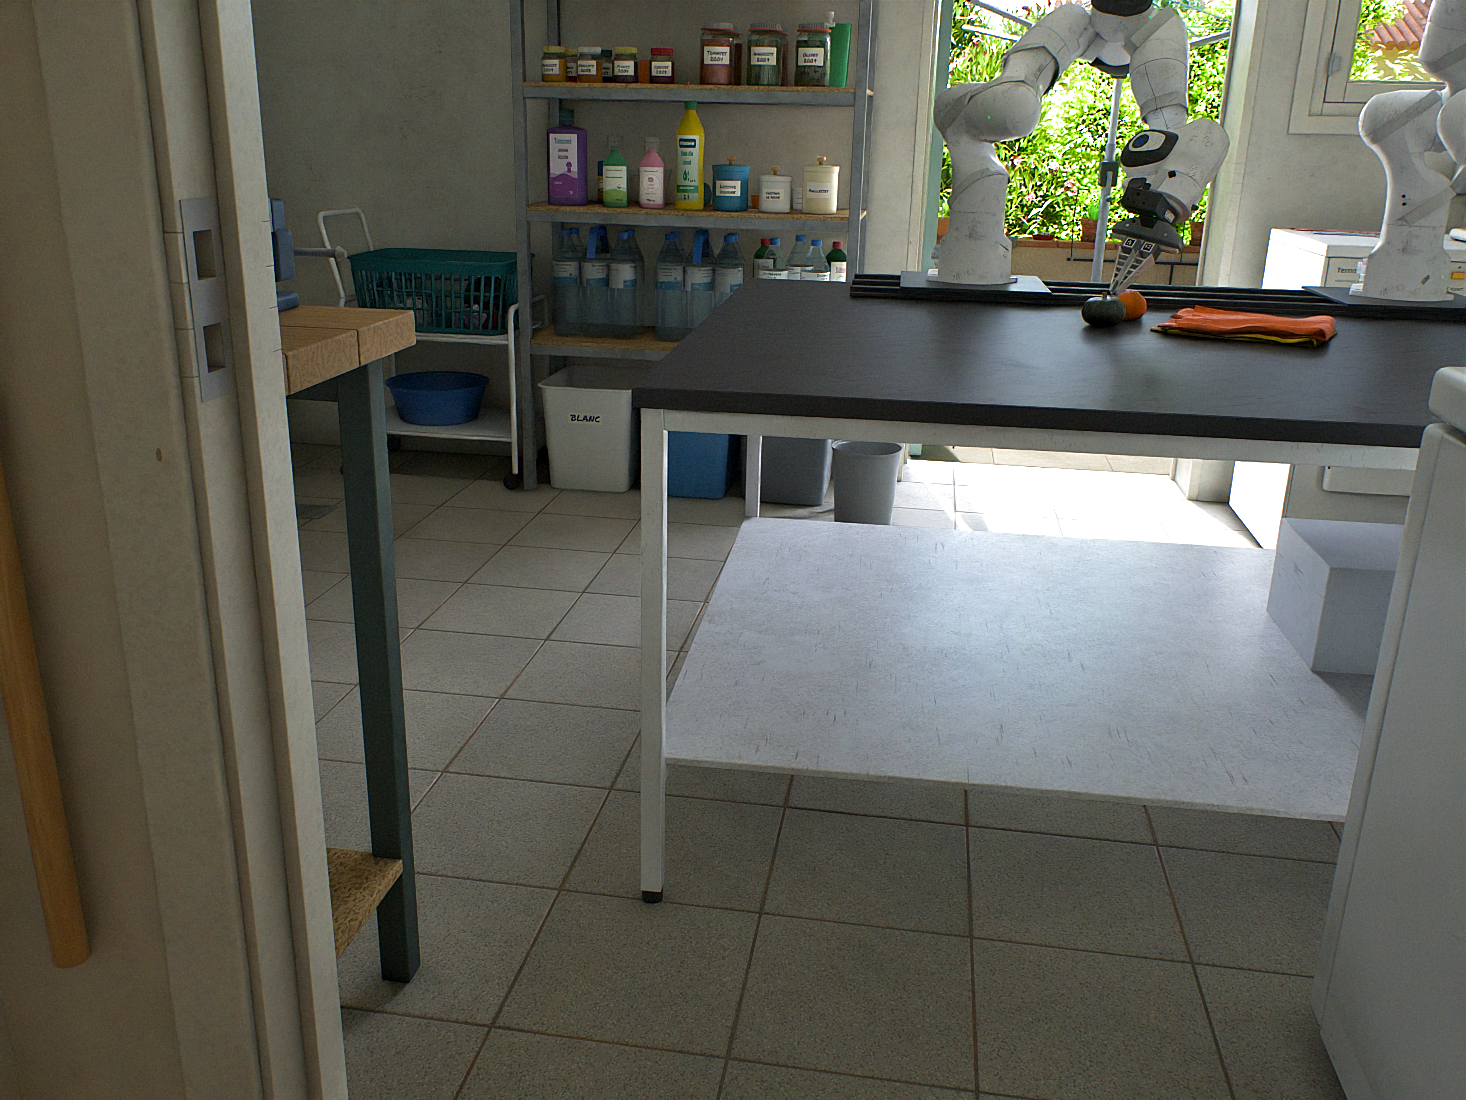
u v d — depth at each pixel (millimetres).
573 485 3880
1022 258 7359
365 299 3788
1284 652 2201
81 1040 912
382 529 1460
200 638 777
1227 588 2509
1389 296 2426
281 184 4103
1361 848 1453
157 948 873
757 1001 1629
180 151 704
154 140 693
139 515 756
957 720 1917
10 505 782
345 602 2941
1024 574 2561
